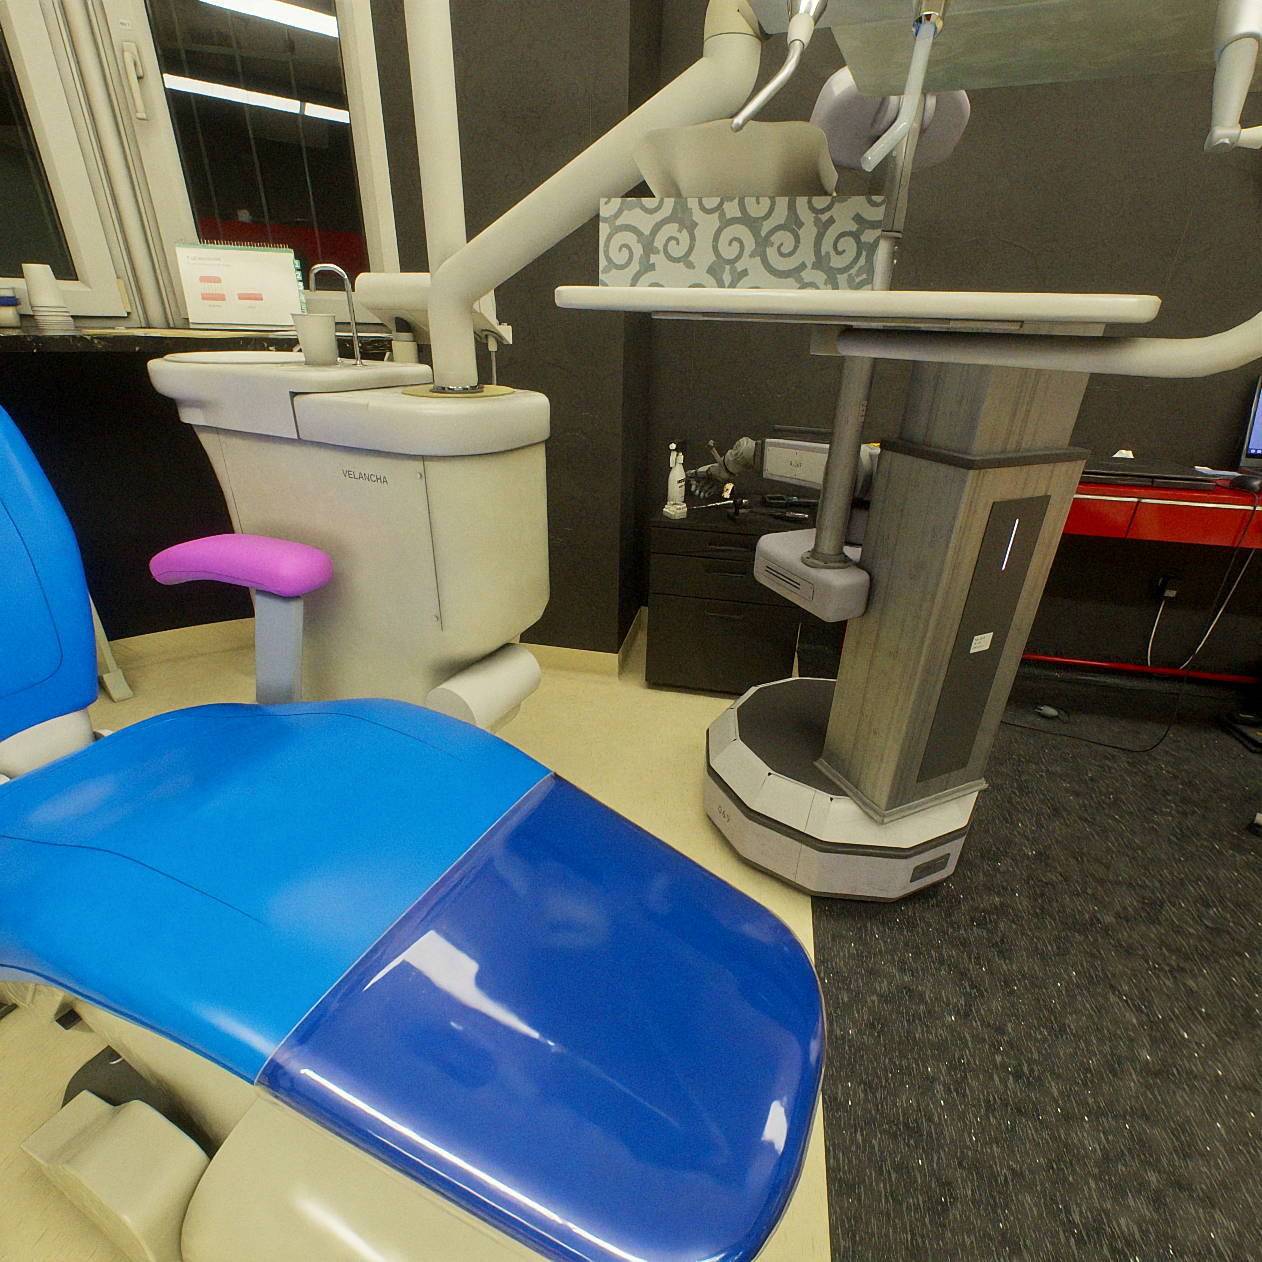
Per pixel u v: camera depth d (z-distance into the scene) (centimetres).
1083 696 217.6
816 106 92.0
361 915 61.5
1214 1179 93.9
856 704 124.4
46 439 185.1
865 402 105.8
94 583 203.9
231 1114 80.0
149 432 197.0
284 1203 72.6
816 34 169.9
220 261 189.1
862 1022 113.6
